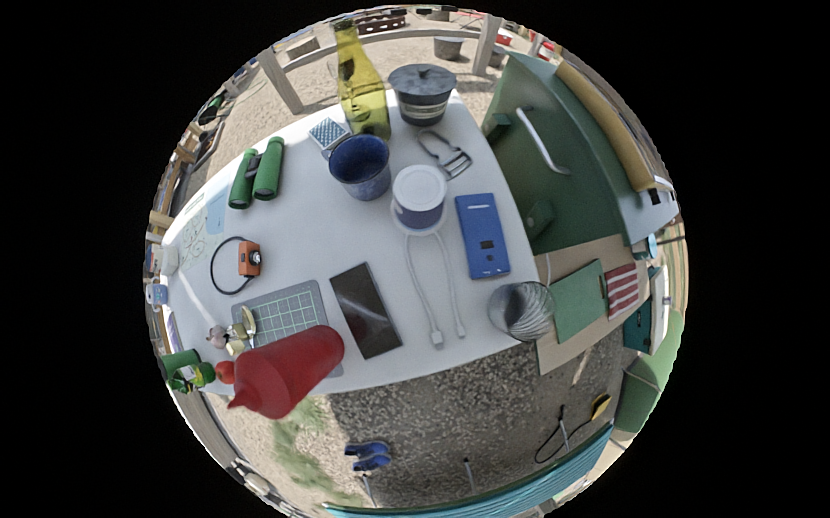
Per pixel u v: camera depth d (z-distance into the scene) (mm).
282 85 786
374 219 352
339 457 1036
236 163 360
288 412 153
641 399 690
